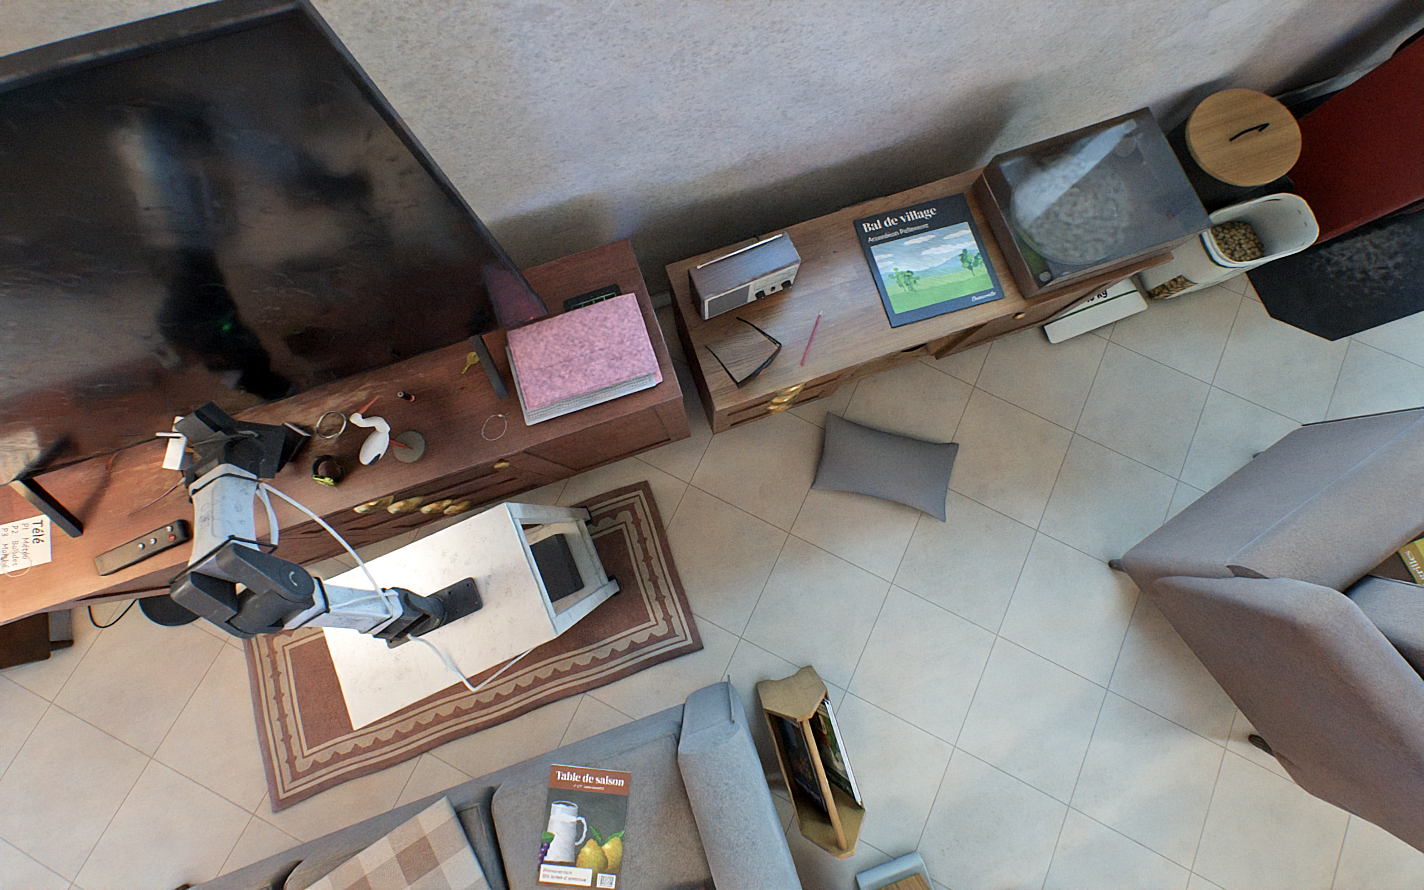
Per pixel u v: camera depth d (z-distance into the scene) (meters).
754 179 1.548
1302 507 1.485
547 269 1.277
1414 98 1.761
